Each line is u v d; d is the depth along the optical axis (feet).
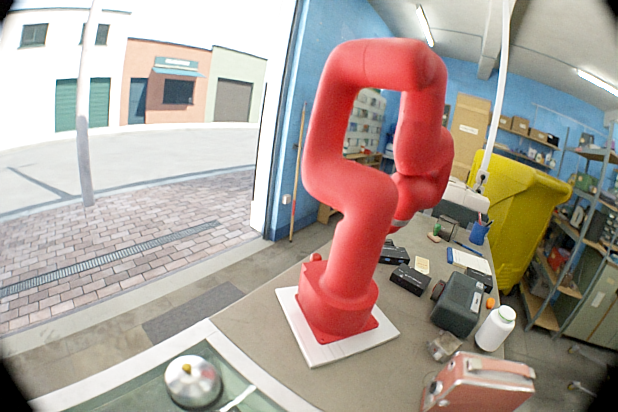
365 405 0.828
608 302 2.558
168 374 0.697
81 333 2.675
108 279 4.267
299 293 1.420
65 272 3.760
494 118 3.837
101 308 3.450
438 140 1.202
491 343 1.022
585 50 3.410
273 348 1.109
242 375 0.921
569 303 3.930
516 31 5.344
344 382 0.955
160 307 4.144
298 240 8.028
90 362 2.271
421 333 1.301
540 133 8.499
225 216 8.721
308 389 0.899
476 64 10.416
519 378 0.551
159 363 0.827
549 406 1.868
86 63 5.121
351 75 1.085
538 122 8.960
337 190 1.113
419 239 2.644
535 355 3.398
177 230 7.112
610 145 2.444
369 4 7.720
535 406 2.059
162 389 2.510
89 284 3.858
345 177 1.097
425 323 1.389
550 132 8.594
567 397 1.794
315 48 6.217
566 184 4.152
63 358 1.983
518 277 5.437
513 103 9.673
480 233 2.631
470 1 5.081
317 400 0.845
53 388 1.354
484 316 1.430
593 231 3.142
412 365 1.060
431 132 1.168
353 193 1.053
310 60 6.240
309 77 6.475
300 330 1.223
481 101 6.526
